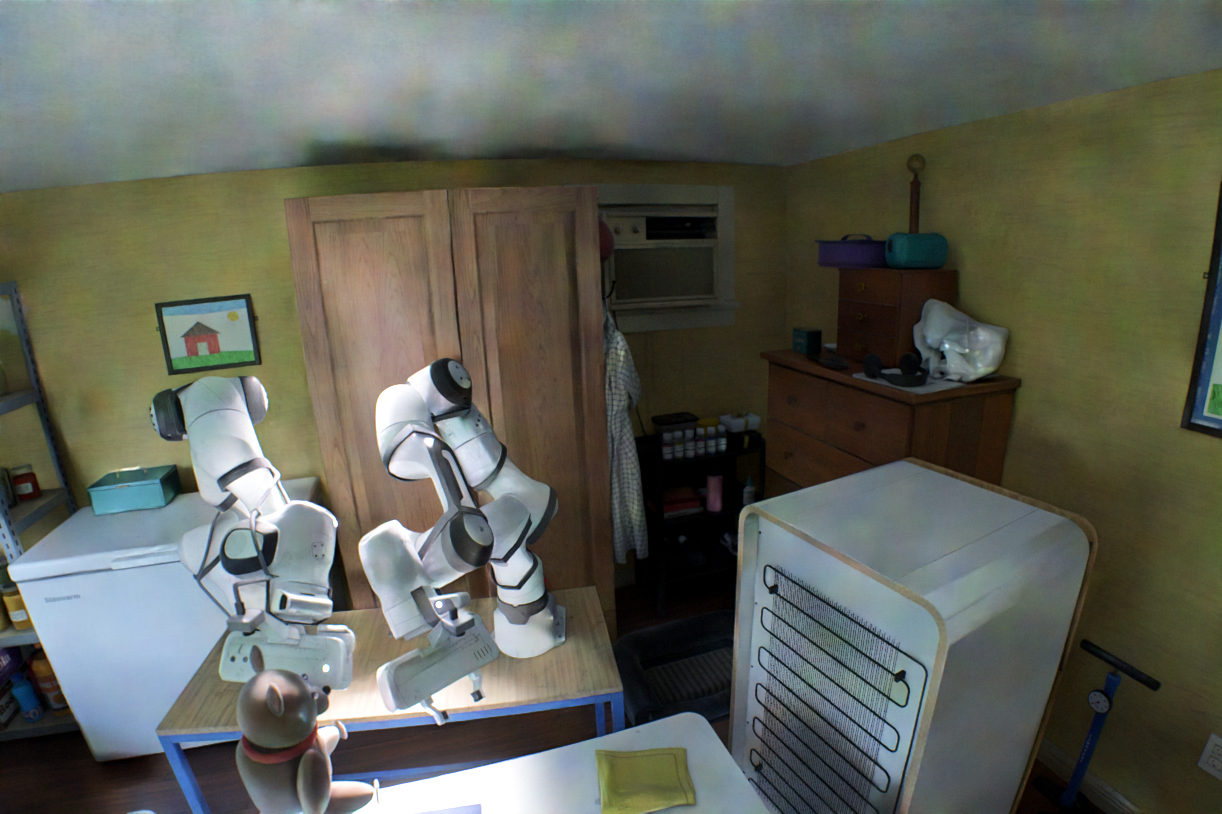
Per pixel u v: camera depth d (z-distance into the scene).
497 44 1.080
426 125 1.657
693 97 1.527
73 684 1.633
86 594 1.593
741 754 1.510
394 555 0.887
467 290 1.814
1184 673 1.285
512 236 1.820
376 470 1.855
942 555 0.997
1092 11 0.869
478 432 1.279
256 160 1.842
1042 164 1.526
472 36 1.029
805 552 1.186
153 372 2.028
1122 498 1.432
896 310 1.808
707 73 1.322
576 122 1.760
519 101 1.491
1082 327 1.493
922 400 1.554
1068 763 1.607
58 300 1.849
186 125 1.342
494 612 1.379
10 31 0.717
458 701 1.192
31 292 1.808
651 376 2.741
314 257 1.637
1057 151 1.474
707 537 3.023
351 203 1.635
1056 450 1.617
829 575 1.130
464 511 0.947
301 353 2.207
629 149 2.229
